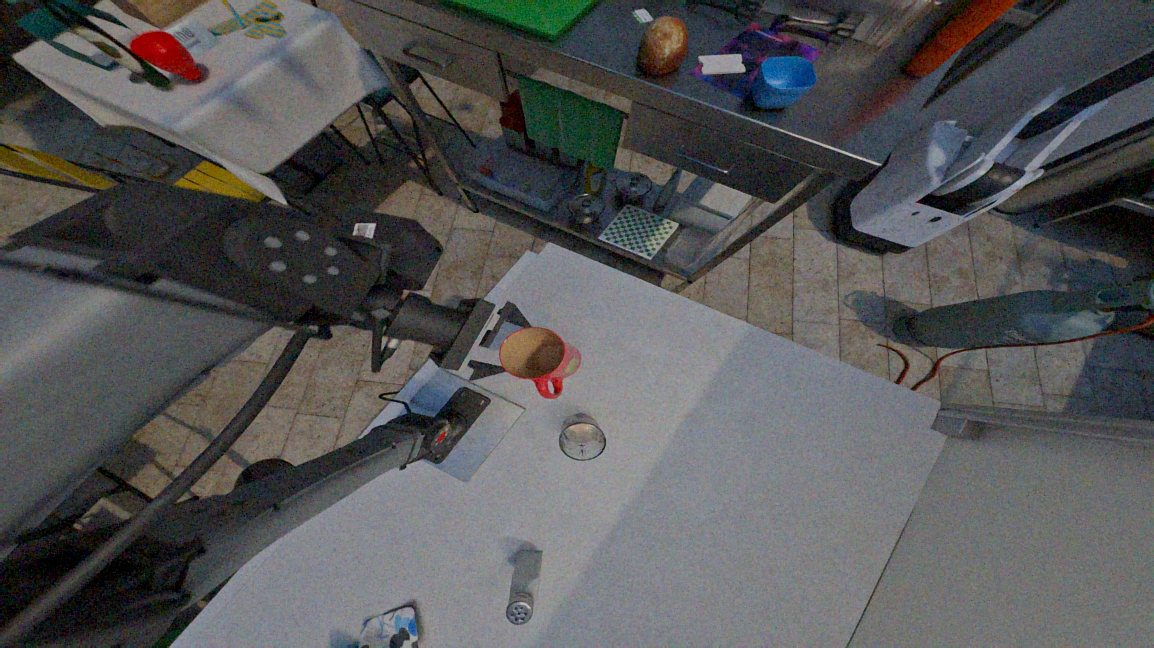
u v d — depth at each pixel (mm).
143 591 109
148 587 112
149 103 682
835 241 1401
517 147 1233
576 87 1624
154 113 669
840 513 441
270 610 418
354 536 439
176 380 102
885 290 1343
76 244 83
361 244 159
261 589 424
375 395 1252
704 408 477
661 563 428
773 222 665
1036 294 925
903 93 476
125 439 99
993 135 982
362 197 1474
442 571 428
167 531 131
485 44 549
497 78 616
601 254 1394
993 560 349
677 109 504
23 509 80
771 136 477
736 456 460
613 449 464
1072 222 1414
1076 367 1257
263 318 116
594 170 1052
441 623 413
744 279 1359
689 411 476
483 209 1453
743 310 1326
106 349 84
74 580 81
